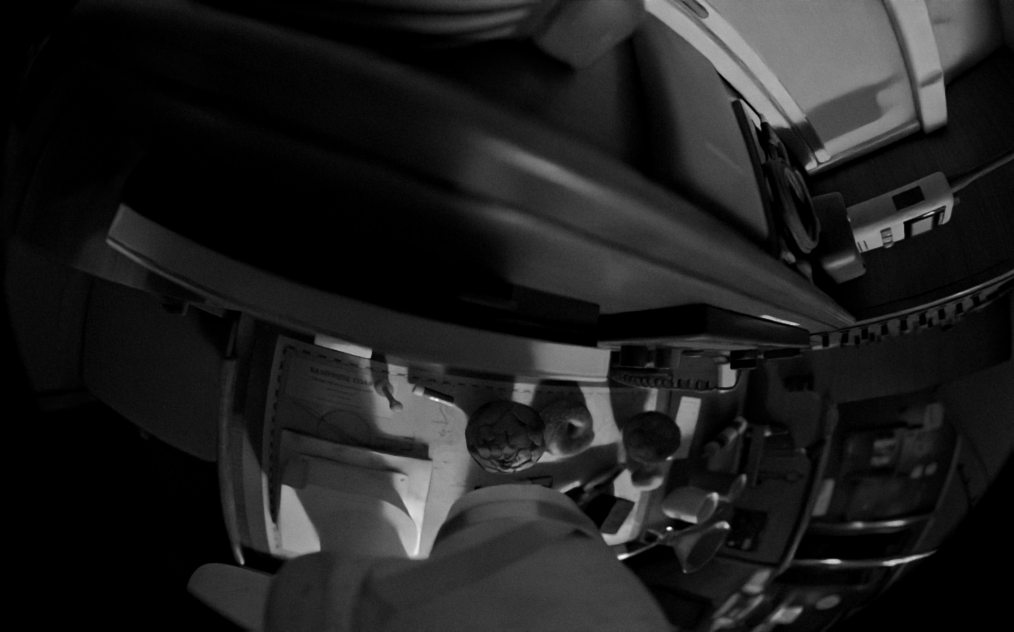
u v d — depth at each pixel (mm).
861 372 463
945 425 645
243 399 226
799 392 583
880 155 236
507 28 86
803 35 170
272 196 94
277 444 224
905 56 130
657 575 874
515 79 94
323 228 115
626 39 152
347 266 116
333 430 270
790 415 569
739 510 496
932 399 923
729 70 218
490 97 86
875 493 831
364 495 193
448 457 323
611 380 491
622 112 118
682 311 161
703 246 82
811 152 298
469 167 60
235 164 74
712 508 400
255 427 219
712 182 105
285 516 137
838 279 219
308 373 283
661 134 110
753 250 94
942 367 267
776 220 155
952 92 136
